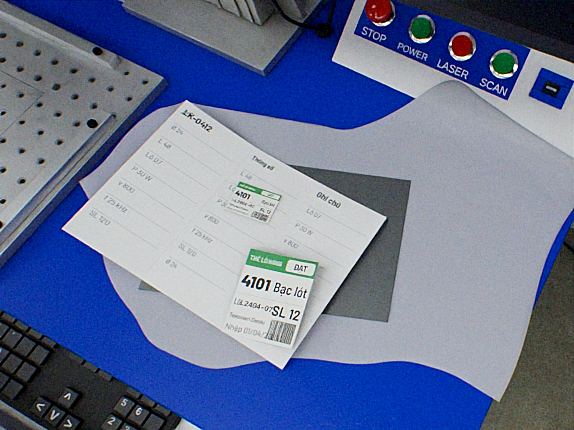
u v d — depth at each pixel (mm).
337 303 504
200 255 517
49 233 523
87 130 544
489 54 583
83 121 562
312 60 623
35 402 536
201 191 540
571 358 1250
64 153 532
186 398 466
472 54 584
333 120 591
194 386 471
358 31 612
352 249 518
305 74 614
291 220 534
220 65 614
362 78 616
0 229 497
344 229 529
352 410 468
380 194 553
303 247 521
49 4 640
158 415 536
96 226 504
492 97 588
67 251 516
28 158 542
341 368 483
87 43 589
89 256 515
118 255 503
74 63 592
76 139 539
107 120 553
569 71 568
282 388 473
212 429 457
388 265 522
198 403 465
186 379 473
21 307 492
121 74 589
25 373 546
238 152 561
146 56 615
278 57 616
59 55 595
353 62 618
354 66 618
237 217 535
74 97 577
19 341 560
